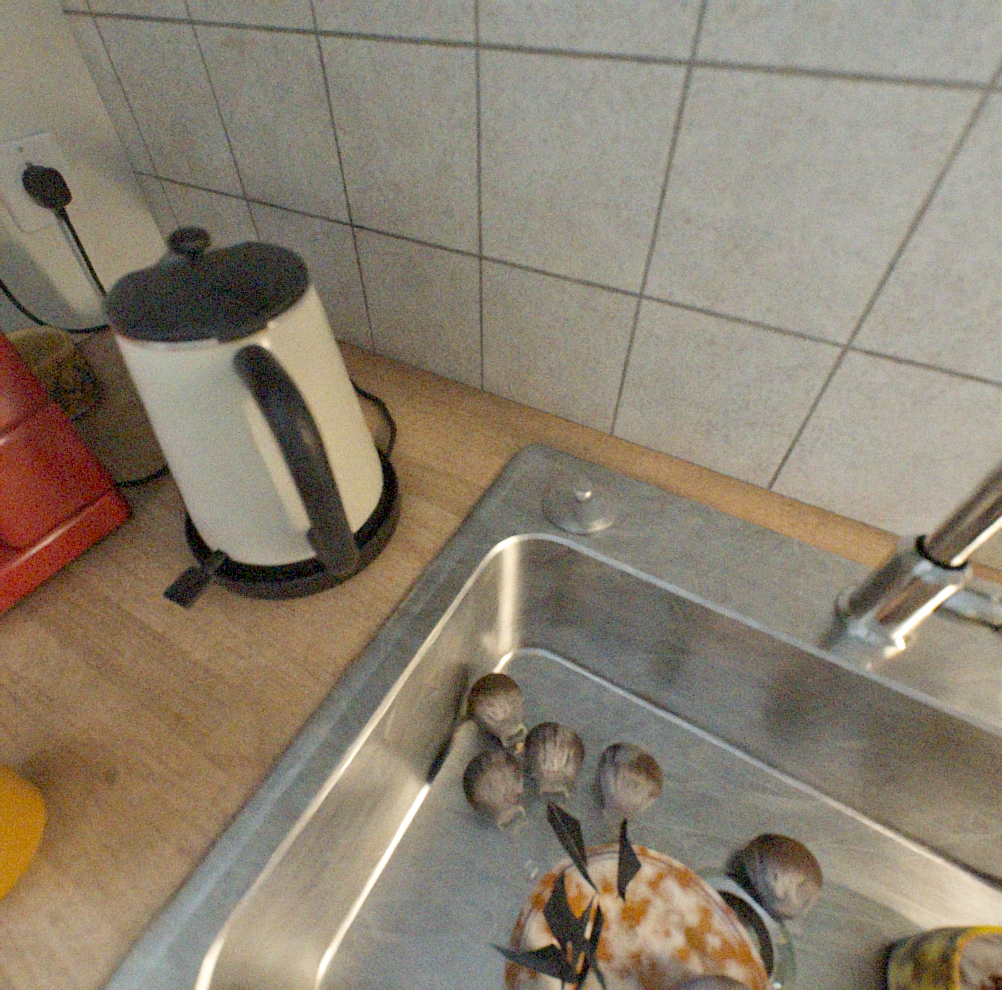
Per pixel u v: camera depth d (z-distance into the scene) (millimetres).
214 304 302
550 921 386
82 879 309
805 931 417
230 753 353
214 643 406
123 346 312
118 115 624
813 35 295
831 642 392
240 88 512
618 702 538
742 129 336
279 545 399
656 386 485
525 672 561
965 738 365
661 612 449
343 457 393
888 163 312
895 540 454
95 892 305
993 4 257
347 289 612
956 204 308
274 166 552
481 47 383
